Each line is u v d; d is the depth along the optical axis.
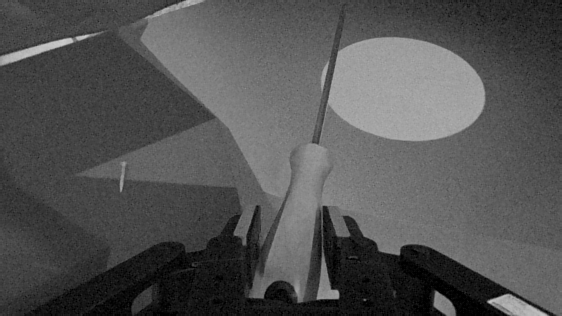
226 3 0.464
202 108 0.328
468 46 0.358
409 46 0.366
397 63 0.348
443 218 0.234
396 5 0.424
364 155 0.275
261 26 0.417
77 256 0.237
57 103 0.352
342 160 0.273
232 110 0.322
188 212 0.254
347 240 0.106
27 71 0.397
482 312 0.072
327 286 0.211
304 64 0.360
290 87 0.337
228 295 0.068
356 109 0.310
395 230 0.231
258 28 0.414
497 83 0.317
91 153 0.301
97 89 0.362
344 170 0.267
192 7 0.465
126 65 0.387
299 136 0.294
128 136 0.311
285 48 0.382
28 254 0.241
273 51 0.380
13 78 0.390
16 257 0.241
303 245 0.130
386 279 0.074
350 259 0.084
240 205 0.254
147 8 0.452
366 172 0.264
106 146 0.305
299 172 0.155
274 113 0.315
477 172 0.255
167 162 0.287
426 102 0.308
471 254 0.216
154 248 0.100
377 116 0.302
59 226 0.255
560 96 0.300
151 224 0.249
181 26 0.433
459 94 0.311
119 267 0.089
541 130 0.276
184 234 0.242
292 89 0.335
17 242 0.248
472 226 0.228
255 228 0.128
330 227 0.119
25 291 0.224
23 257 0.240
